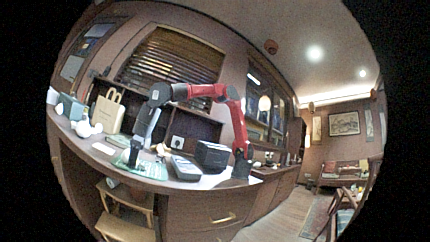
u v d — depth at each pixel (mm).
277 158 1547
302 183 1781
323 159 1500
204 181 299
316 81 1522
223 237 250
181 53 863
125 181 136
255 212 640
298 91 2238
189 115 815
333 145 1322
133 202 253
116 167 140
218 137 819
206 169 451
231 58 1150
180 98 283
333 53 582
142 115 212
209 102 983
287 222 513
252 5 687
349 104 916
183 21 832
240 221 310
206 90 332
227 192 277
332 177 764
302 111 2619
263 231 479
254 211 631
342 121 1157
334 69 841
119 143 267
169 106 669
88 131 120
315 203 646
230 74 1109
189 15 876
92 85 275
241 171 410
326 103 1728
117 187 269
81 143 74
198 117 806
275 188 812
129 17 403
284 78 1992
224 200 278
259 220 710
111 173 117
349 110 918
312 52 913
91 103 312
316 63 1102
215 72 1041
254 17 899
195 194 225
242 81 1199
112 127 324
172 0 643
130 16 405
